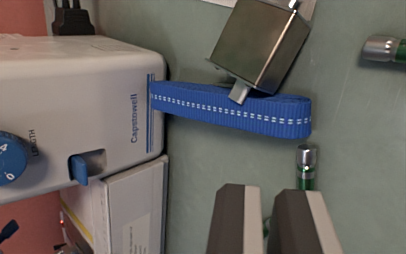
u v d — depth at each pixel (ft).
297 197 0.184
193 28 0.867
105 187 0.909
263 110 0.642
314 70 0.639
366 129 0.592
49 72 0.700
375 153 0.591
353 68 0.582
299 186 0.691
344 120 0.619
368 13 0.540
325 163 0.674
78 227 1.224
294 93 0.686
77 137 0.801
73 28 1.067
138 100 0.892
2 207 2.011
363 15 0.547
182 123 1.015
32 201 2.152
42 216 2.253
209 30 0.825
